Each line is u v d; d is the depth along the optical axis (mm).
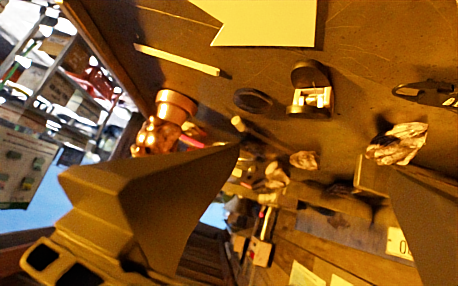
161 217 69
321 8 128
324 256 904
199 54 213
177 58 225
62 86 1646
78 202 62
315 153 363
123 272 56
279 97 244
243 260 2373
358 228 690
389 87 172
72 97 1922
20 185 1812
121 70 284
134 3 170
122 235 58
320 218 965
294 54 174
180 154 83
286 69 195
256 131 367
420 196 73
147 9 173
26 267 56
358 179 305
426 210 69
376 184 305
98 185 52
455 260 56
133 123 3062
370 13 121
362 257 685
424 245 68
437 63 135
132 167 63
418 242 71
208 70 229
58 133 1936
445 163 289
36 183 1988
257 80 226
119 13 187
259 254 1438
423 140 199
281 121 301
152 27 193
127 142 2994
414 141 203
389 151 222
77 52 1671
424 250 68
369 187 302
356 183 306
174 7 163
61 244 63
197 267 3409
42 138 7784
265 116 302
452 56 127
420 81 154
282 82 216
